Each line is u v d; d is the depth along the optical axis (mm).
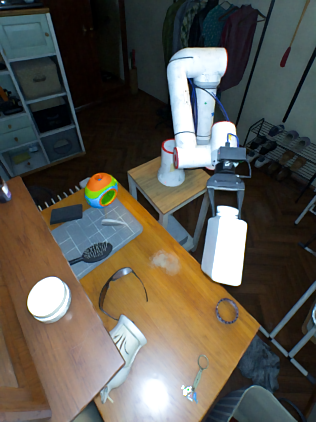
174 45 2115
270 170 2194
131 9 3120
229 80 2075
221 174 639
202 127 999
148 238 863
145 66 3444
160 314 676
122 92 3557
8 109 1846
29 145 2366
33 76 1795
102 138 2805
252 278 1598
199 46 2033
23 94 1944
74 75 2885
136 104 3484
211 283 746
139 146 2704
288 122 2159
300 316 1428
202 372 580
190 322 662
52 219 895
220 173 642
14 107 1873
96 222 907
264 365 1194
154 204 1067
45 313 341
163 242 853
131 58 3454
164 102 3480
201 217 1394
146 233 879
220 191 2206
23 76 1754
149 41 3132
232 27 1689
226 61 860
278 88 2090
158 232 884
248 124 2512
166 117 3137
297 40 1808
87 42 2778
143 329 646
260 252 1746
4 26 1500
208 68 865
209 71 871
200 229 1491
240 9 1667
